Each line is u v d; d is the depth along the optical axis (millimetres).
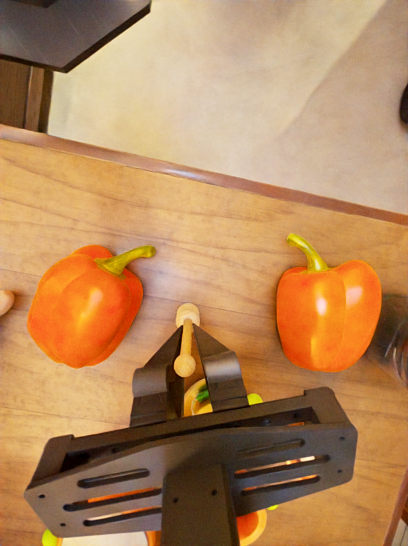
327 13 929
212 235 258
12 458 275
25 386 267
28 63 228
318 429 124
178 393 193
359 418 290
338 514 304
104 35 223
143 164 246
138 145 950
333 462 135
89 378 269
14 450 274
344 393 286
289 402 142
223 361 161
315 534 306
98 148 242
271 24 924
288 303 213
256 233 260
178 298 264
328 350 201
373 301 196
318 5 924
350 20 935
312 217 260
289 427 124
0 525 284
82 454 140
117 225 252
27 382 266
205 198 253
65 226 250
